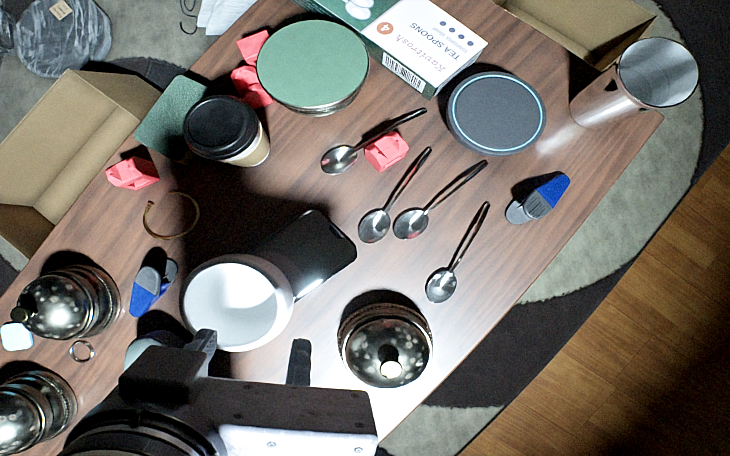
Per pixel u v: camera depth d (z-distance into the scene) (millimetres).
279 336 410
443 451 943
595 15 833
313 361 409
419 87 396
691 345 937
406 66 373
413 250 408
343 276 410
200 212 413
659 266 944
